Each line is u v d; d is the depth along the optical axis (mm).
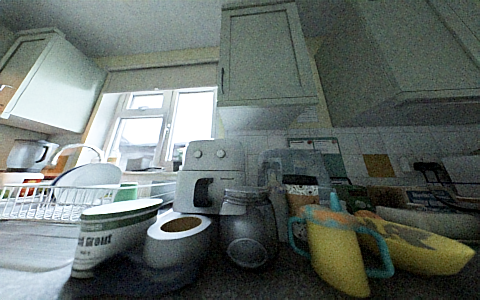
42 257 176
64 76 797
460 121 622
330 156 662
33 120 681
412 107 474
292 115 585
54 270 155
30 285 134
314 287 136
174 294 126
